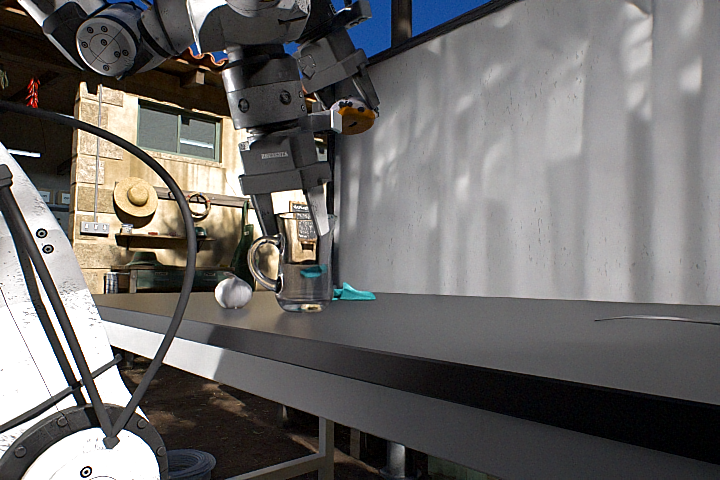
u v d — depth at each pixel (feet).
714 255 2.953
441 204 4.498
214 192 17.746
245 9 1.574
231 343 1.466
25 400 1.375
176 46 2.416
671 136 3.136
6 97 25.927
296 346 1.227
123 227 15.295
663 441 0.633
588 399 0.704
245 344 1.407
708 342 1.194
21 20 13.320
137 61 2.349
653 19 3.265
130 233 15.224
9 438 1.348
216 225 17.730
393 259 4.873
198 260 17.219
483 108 4.173
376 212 5.035
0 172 1.236
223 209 17.944
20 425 1.365
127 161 15.807
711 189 2.980
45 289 1.275
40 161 30.417
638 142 3.269
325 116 2.118
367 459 7.057
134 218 15.874
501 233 4.015
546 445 0.780
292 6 1.631
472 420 0.881
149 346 2.031
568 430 0.755
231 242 18.094
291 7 1.627
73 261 1.431
